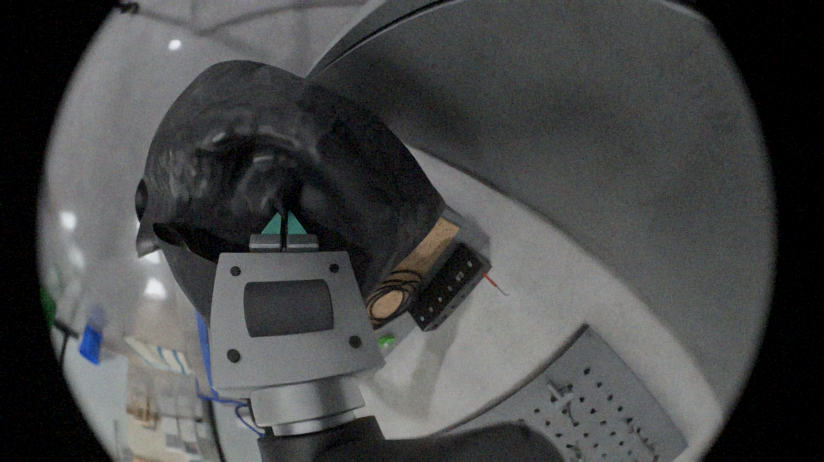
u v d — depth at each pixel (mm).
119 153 239
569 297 286
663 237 77
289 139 103
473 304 411
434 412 383
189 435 1030
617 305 219
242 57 441
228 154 105
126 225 382
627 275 196
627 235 130
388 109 374
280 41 484
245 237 151
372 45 142
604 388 174
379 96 313
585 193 149
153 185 88
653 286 133
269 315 73
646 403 100
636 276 167
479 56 92
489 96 131
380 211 139
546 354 282
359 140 155
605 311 232
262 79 110
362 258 160
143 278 533
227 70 92
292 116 98
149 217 93
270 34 442
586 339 230
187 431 1063
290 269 105
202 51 314
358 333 95
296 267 107
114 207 296
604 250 215
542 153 155
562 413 204
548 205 271
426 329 355
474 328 394
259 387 56
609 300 232
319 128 111
